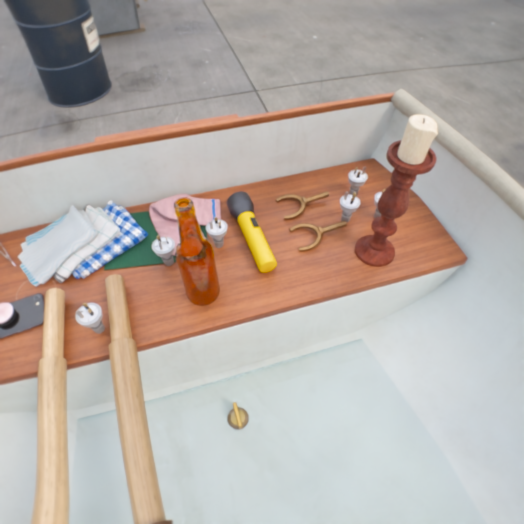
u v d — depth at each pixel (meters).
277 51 2.650
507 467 0.634
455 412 0.706
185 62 2.546
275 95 2.287
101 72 2.200
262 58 2.582
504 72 2.555
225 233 0.705
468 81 2.446
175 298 0.668
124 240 0.716
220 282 0.689
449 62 2.611
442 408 0.719
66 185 0.735
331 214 0.796
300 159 0.860
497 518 0.613
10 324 0.624
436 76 2.469
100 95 2.258
